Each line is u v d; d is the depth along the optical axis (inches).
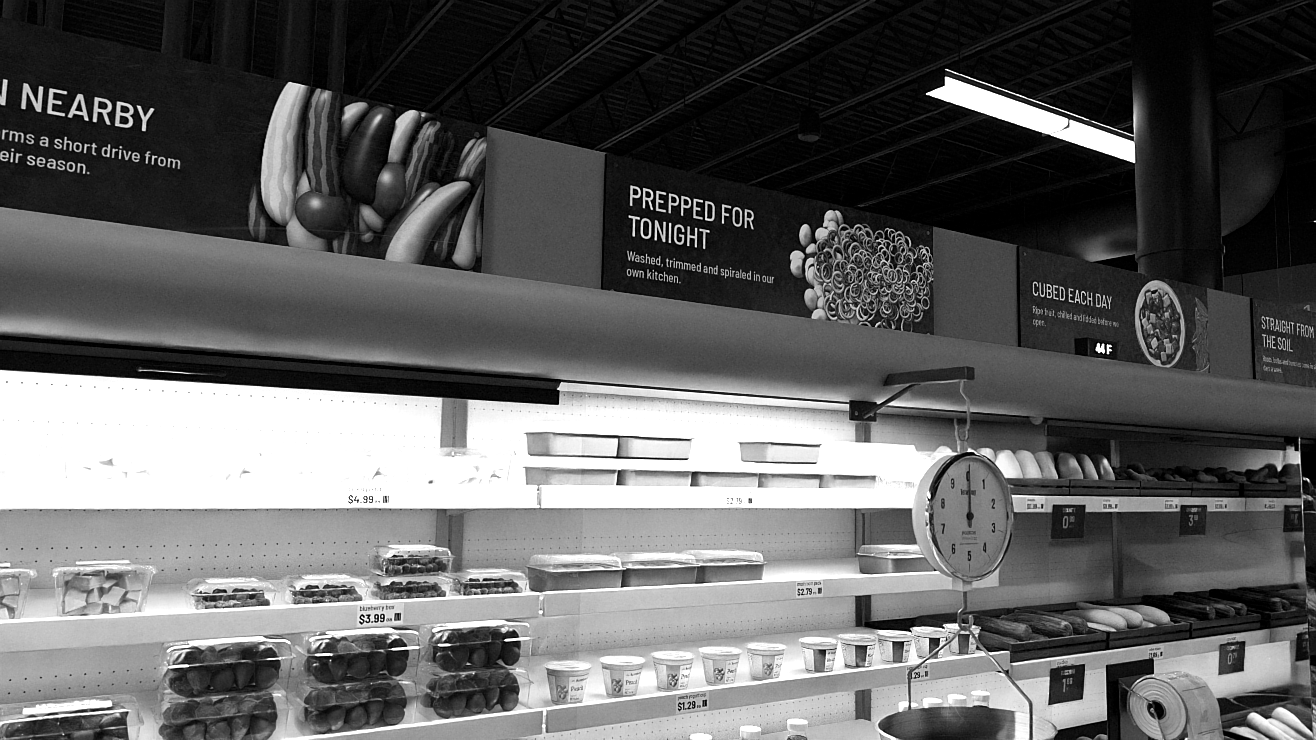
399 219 64.32
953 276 94.26
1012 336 98.42
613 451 72.44
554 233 70.92
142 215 56.06
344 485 60.64
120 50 56.10
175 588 67.70
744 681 76.59
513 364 58.14
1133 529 130.93
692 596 72.78
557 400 62.99
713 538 96.45
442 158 66.29
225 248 49.11
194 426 71.87
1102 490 104.13
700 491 75.22
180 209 57.17
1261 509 117.48
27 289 43.98
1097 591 129.62
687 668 72.31
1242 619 113.25
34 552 65.93
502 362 57.67
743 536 98.48
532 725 63.90
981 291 96.34
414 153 65.23
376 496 61.64
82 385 68.20
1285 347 128.32
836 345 70.43
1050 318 101.46
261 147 59.92
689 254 76.92
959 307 94.38
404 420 80.46
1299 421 107.96
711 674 74.54
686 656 72.85
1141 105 215.89
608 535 90.05
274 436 74.85
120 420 69.30
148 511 69.82
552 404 62.84
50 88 54.05
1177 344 114.23
